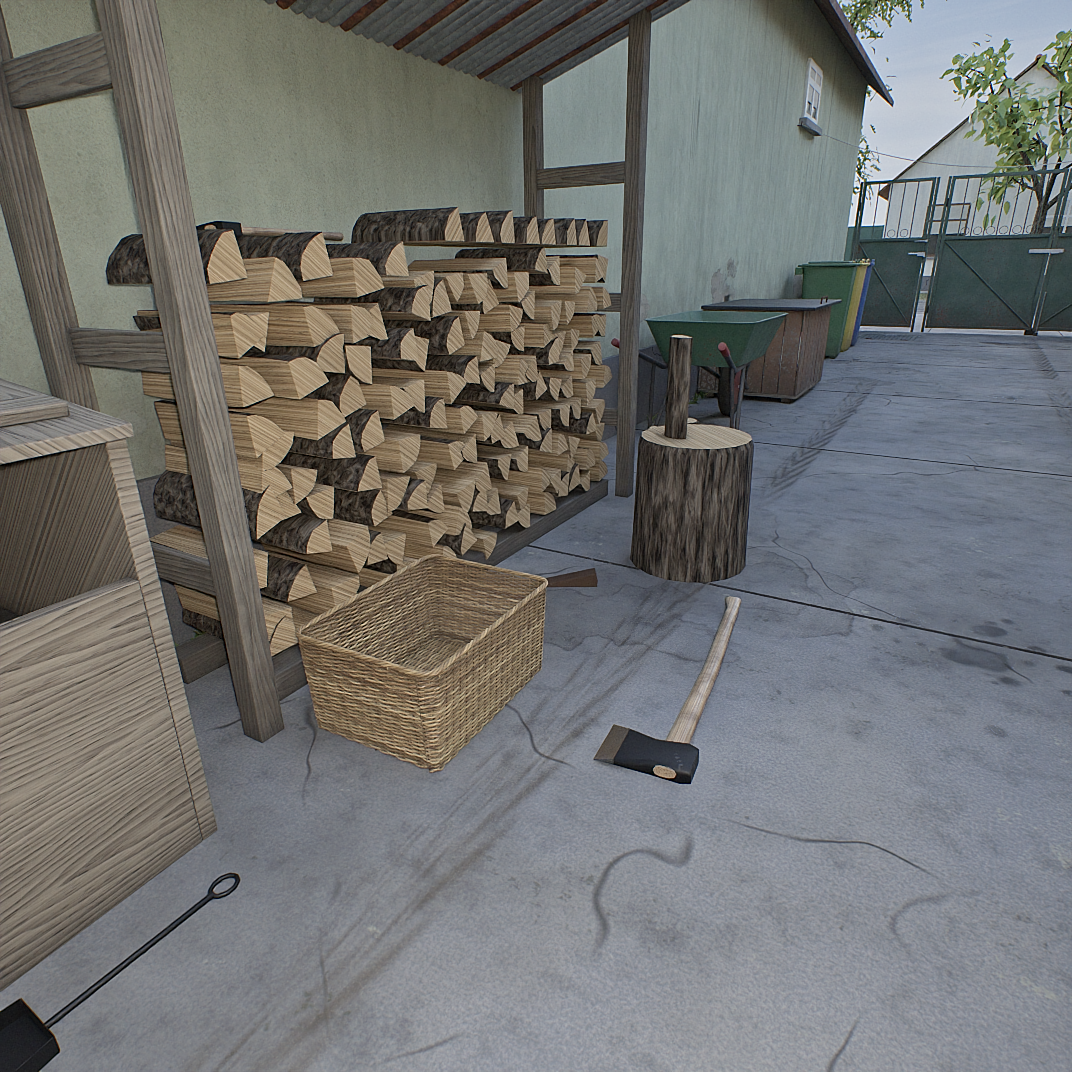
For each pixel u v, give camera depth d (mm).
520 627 1543
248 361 1497
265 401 1631
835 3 5495
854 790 1303
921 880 1112
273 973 981
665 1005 930
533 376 2275
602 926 1043
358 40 2028
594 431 2795
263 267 1398
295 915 1068
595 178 2592
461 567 1752
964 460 3425
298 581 1586
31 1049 888
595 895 1094
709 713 1532
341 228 2096
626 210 2568
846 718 1508
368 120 2112
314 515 1589
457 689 1354
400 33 2058
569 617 1958
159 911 1078
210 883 1126
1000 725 1478
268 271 1390
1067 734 1447
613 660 1742
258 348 1372
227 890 1103
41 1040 899
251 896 1102
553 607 2017
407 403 1770
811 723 1493
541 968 982
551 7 2150
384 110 2159
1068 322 8688
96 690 1001
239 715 1550
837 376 5970
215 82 1689
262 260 1400
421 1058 872
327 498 1600
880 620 1914
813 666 1703
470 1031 902
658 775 1335
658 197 4028
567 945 1014
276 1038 898
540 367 2487
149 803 1106
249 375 1384
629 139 2483
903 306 9531
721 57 4484
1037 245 8602
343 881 1126
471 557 2194
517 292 2128
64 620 946
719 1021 910
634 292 2652
